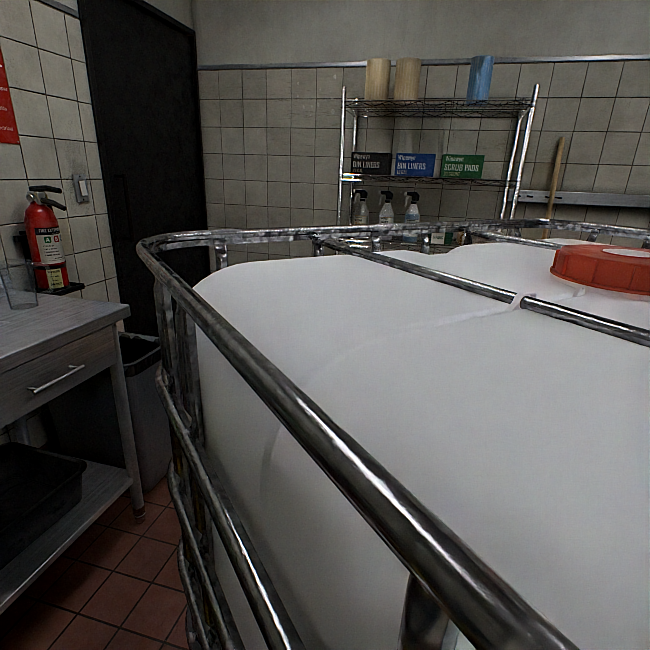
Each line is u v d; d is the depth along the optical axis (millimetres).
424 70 2226
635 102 2045
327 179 2546
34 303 1314
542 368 341
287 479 346
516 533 211
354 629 270
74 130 1753
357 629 266
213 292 613
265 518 401
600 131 2122
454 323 442
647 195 2115
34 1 1522
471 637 117
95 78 1837
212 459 562
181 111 2457
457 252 973
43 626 1239
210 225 2848
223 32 2418
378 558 253
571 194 2197
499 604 114
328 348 395
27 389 1029
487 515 223
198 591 795
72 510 1370
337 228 927
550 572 193
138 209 2204
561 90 2104
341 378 354
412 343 384
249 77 2464
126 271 2174
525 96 2150
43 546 1238
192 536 654
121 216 2091
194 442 539
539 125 2177
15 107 1502
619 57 2003
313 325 441
